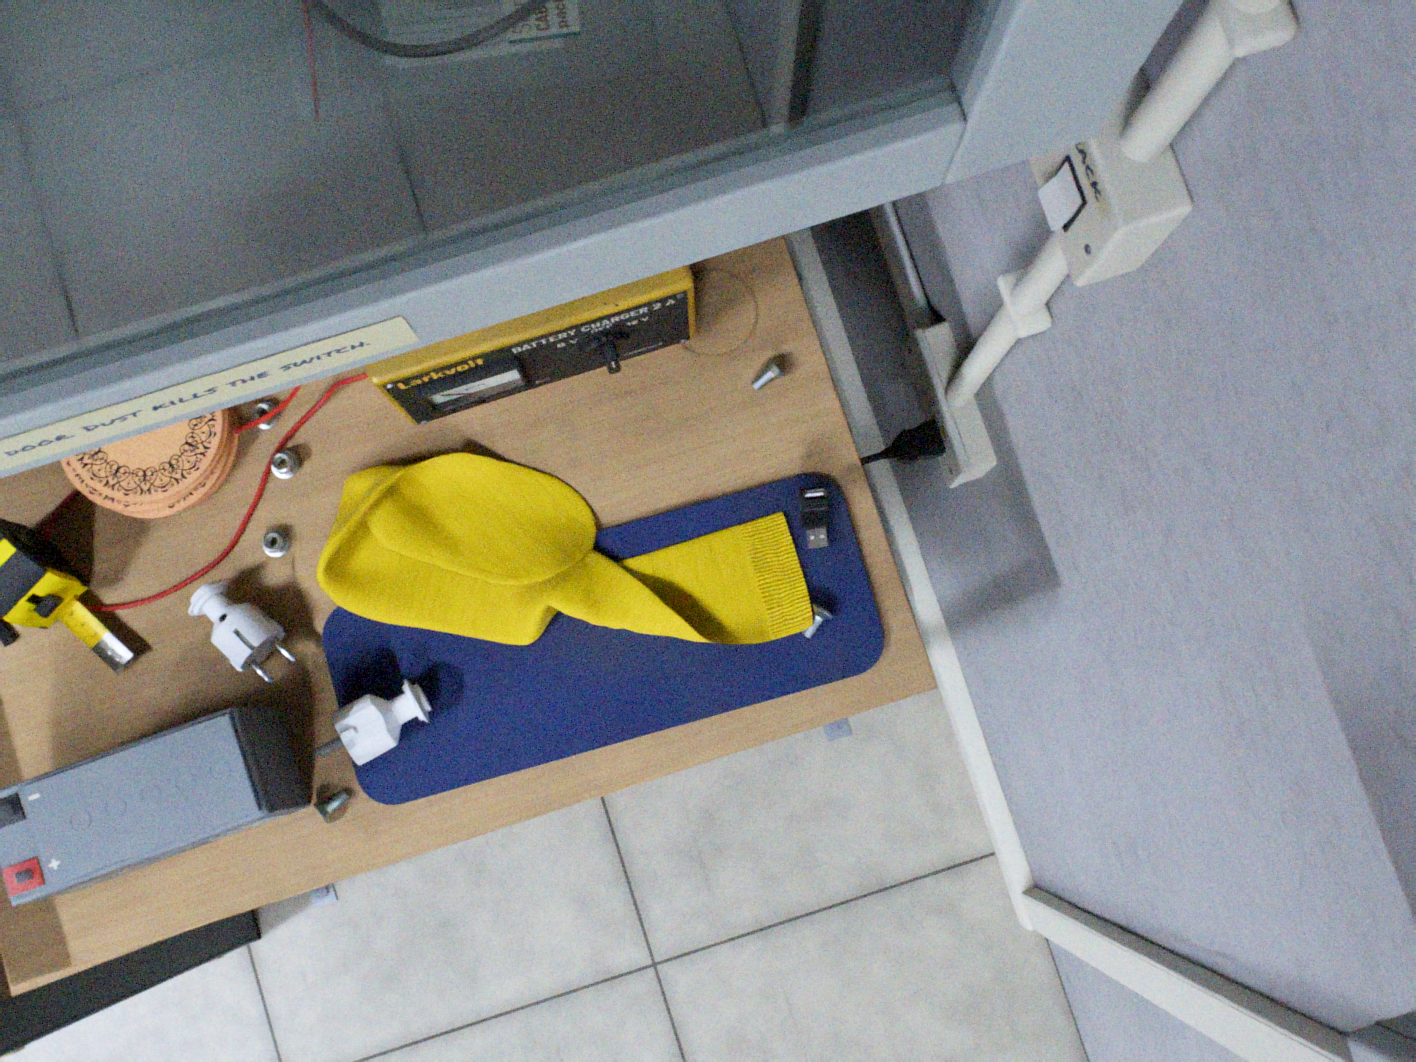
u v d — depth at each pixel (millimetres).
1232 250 618
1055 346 892
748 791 1571
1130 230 640
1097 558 945
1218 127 595
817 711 924
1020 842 1525
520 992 1547
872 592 933
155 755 829
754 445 944
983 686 1457
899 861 1561
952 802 1569
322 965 1551
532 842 1565
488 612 925
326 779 920
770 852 1563
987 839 1564
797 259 1605
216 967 1551
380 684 922
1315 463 605
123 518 940
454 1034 1542
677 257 439
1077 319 837
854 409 1578
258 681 928
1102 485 888
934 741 1576
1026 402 992
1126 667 959
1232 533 714
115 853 823
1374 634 602
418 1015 1545
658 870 1561
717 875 1561
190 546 938
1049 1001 1544
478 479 939
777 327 953
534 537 930
